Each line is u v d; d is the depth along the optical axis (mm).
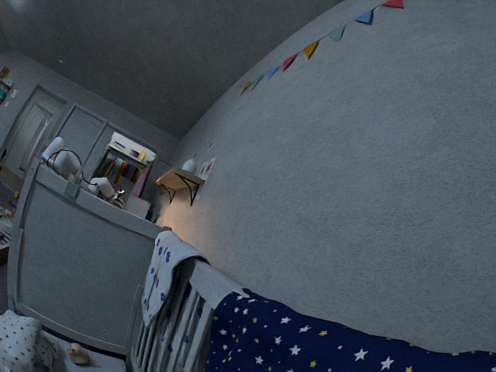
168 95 2382
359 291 254
